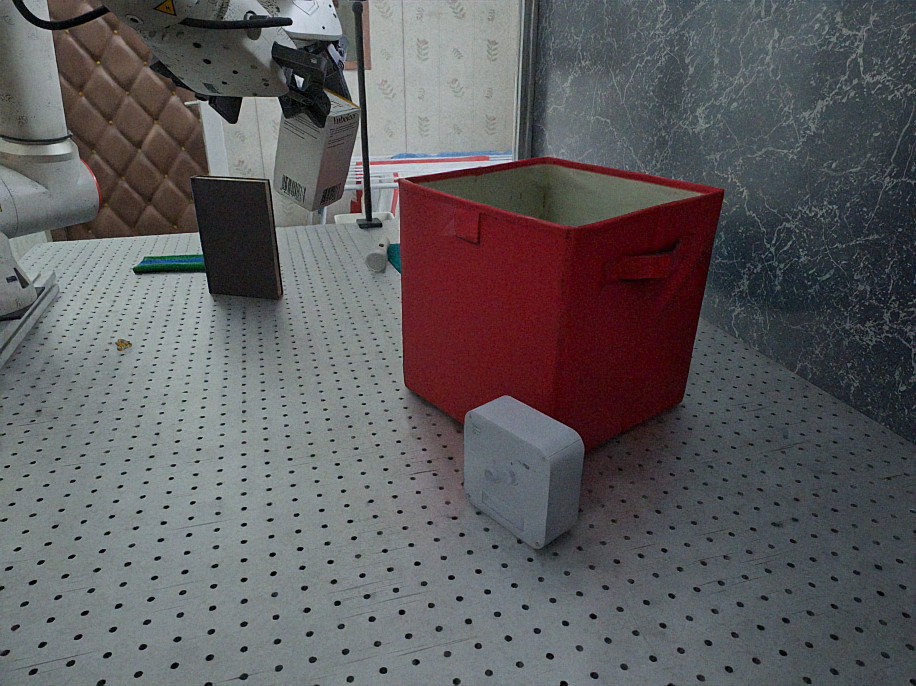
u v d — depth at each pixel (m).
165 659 0.493
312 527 0.629
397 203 2.047
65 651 0.499
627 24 1.240
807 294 0.898
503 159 2.437
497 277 0.664
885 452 0.755
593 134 1.414
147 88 3.039
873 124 0.772
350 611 0.536
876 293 0.795
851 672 0.488
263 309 1.148
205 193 1.133
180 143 3.179
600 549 0.605
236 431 0.785
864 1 0.765
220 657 0.495
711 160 1.056
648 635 0.517
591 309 0.636
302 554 0.596
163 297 1.198
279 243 1.531
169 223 3.316
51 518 0.638
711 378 0.921
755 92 0.947
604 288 0.638
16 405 0.837
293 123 0.675
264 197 1.111
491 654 0.500
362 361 0.962
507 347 0.684
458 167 2.171
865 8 0.765
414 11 2.262
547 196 0.934
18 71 0.950
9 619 0.526
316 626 0.522
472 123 2.476
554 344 0.631
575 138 1.496
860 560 0.595
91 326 1.072
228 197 1.126
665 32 1.131
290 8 0.634
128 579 0.566
